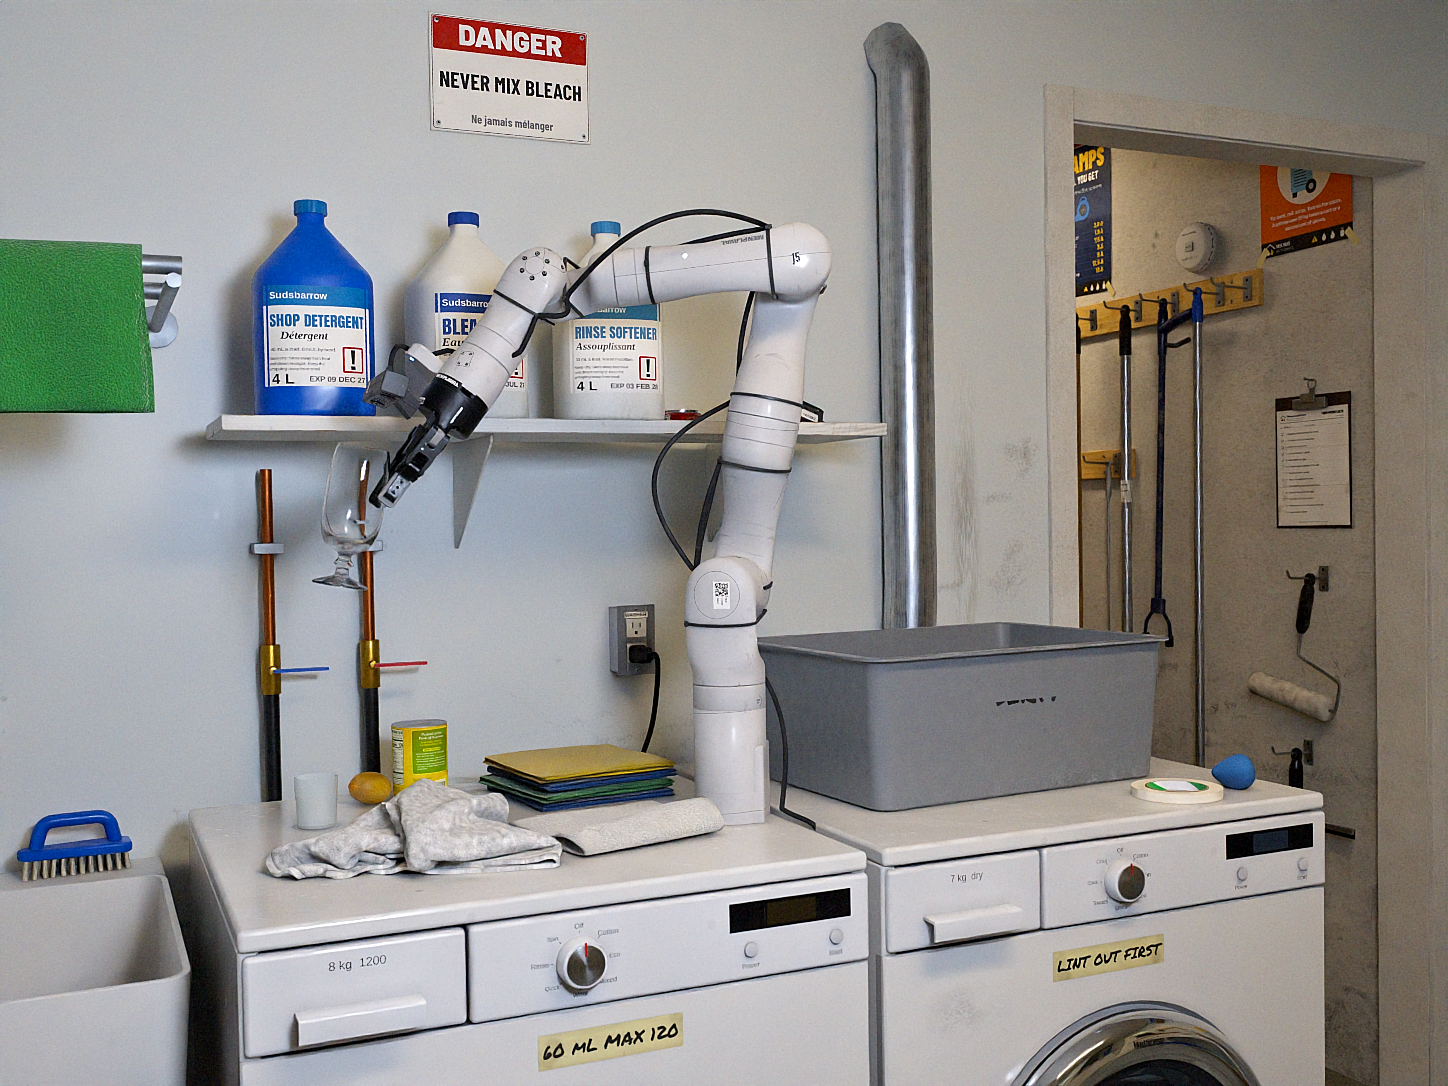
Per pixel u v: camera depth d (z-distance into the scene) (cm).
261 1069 135.8
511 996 145.4
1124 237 401.3
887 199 241.5
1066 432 264.0
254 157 206.0
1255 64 283.3
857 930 161.9
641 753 201.9
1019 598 261.8
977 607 258.0
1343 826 330.6
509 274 173.4
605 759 197.3
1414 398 305.9
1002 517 260.0
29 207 194.1
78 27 196.3
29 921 184.1
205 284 203.5
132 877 189.4
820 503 244.6
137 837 200.8
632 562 230.7
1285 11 286.4
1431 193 302.1
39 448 195.0
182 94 201.9
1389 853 314.7
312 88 209.2
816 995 160.3
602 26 227.4
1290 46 287.1
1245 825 185.5
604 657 228.9
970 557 257.3
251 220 205.9
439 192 217.0
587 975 146.5
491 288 196.3
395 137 214.2
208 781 204.5
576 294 179.1
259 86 206.2
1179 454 383.5
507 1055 145.7
